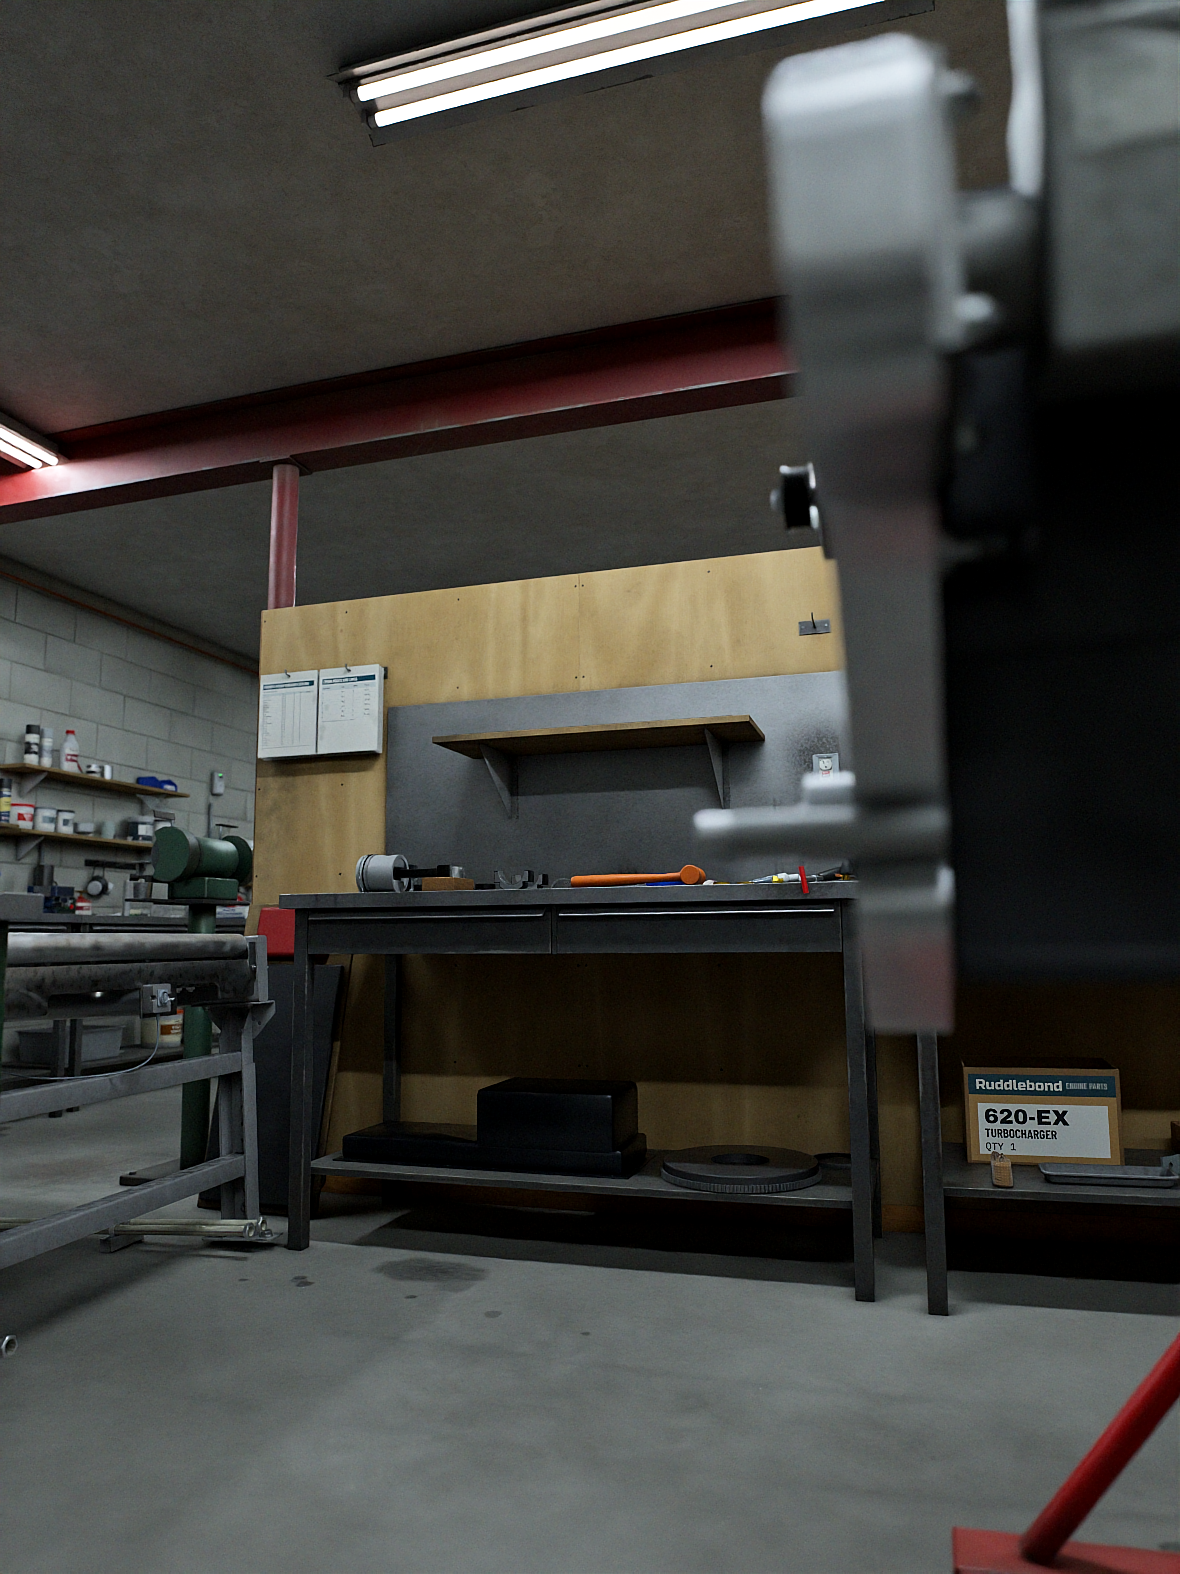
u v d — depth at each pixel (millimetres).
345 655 3486
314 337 3369
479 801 3252
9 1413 1710
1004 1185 2187
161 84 2334
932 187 420
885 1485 1475
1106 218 417
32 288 3075
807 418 349
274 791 3501
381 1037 3273
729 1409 1730
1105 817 508
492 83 2262
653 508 4771
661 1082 2998
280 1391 1809
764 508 4779
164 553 5252
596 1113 2605
